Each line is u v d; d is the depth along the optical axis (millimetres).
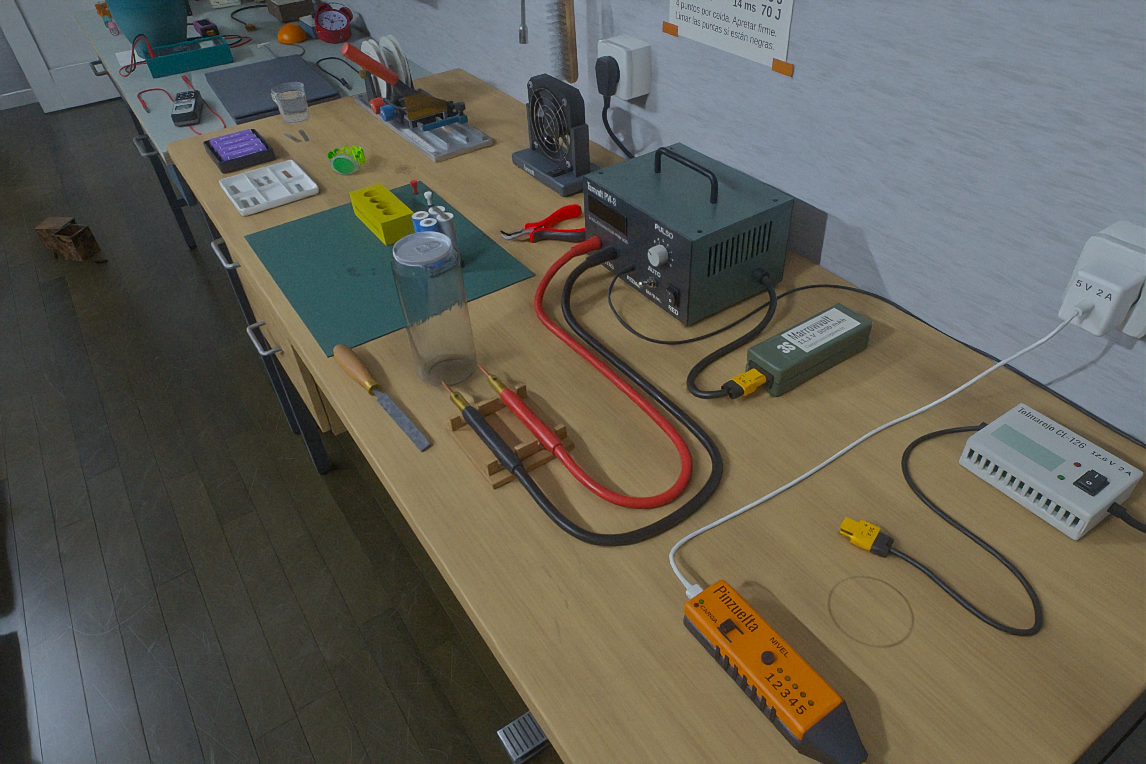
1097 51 610
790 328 797
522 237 1025
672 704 535
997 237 745
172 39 1848
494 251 1012
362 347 869
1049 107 657
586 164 1118
